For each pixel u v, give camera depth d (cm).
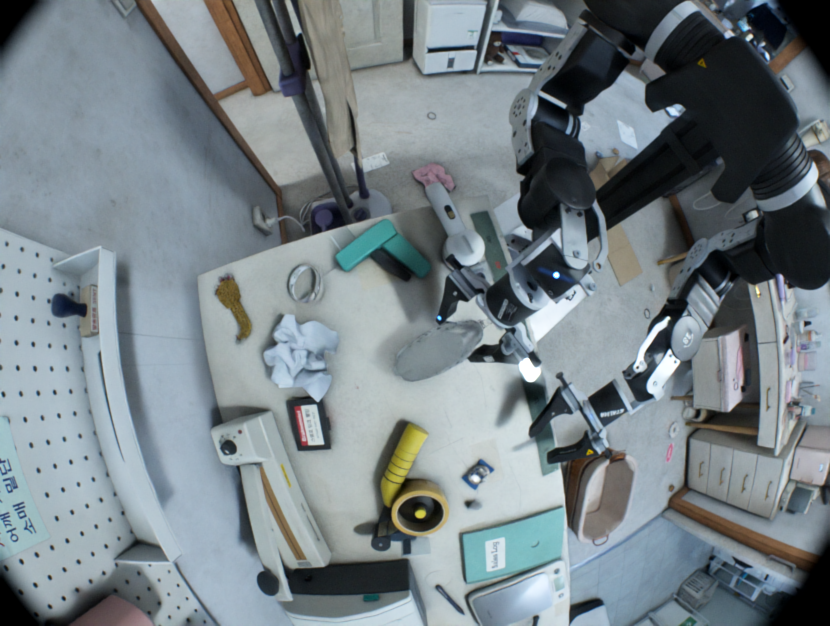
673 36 10.7
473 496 47.3
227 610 24.9
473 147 136.7
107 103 23.9
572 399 38.8
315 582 38.4
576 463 111.1
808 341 43.8
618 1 12.2
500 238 53.2
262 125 138.7
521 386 49.9
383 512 46.6
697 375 99.4
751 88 6.9
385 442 48.6
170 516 27.0
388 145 136.3
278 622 33.1
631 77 153.4
